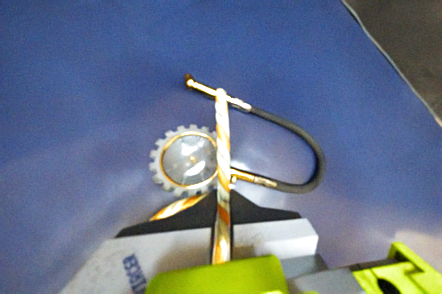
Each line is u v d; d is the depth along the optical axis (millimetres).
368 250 224
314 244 72
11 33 162
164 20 218
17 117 146
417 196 285
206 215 82
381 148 289
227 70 229
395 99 345
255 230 71
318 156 229
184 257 57
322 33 325
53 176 143
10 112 146
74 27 180
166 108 188
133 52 193
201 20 237
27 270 126
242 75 235
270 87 246
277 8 300
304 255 73
